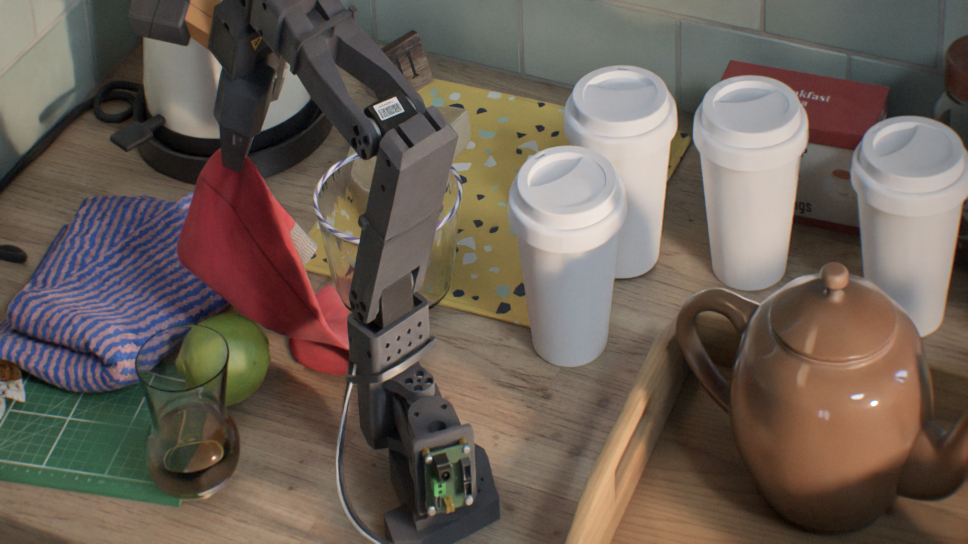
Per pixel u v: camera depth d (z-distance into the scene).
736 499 1.563
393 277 1.537
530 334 1.737
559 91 2.002
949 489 1.482
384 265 1.517
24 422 1.693
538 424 1.654
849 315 1.485
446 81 2.023
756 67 1.850
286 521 1.592
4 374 1.732
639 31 1.943
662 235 1.824
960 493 1.552
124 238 1.807
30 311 1.725
